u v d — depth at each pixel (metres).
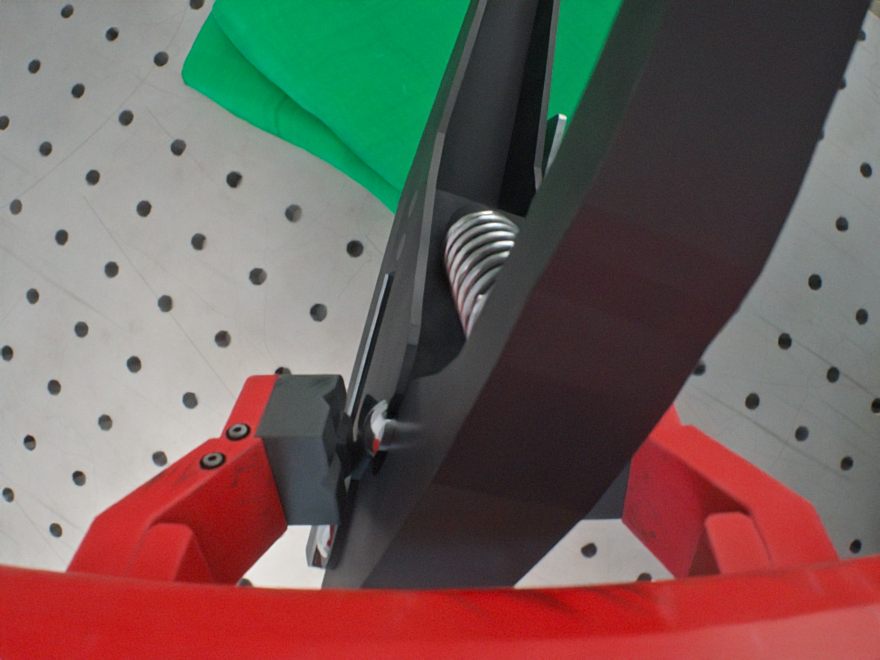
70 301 0.226
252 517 0.088
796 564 0.060
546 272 0.054
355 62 0.196
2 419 0.228
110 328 0.226
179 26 0.222
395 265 0.116
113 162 0.224
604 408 0.062
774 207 0.051
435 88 0.200
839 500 0.222
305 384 0.096
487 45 0.136
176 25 0.222
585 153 0.052
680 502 0.078
